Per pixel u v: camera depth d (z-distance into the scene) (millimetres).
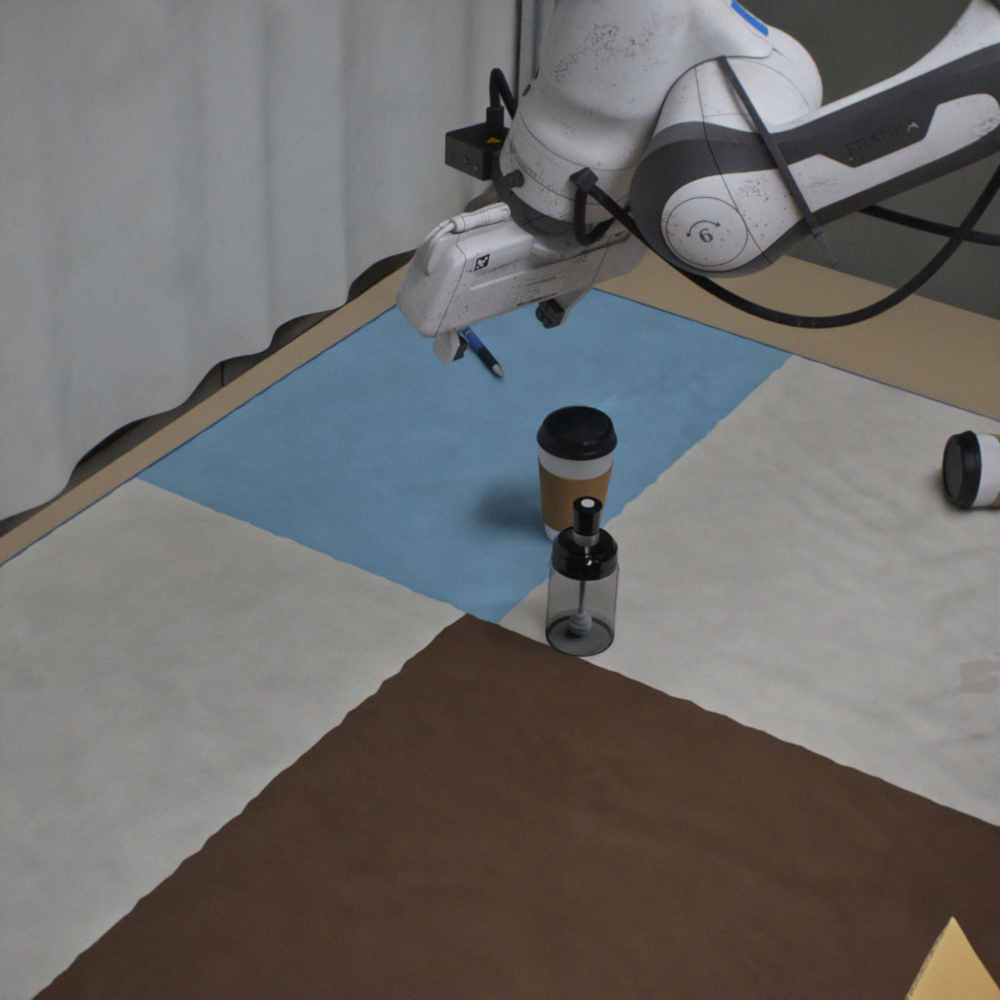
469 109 2421
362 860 1621
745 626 1865
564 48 1419
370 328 2250
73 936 1550
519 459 2062
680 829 1659
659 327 2271
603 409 2138
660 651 1833
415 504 1997
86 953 1538
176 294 2065
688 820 1665
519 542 1954
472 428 2103
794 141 1335
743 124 1362
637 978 1535
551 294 1588
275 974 1527
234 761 1701
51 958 1533
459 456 2063
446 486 2022
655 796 1684
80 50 1870
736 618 1874
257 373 2174
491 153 1550
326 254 2247
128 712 1748
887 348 2253
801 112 1412
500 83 1555
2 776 1683
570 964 1544
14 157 1814
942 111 1312
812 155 1336
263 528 1959
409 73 2286
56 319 1931
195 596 1875
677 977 1537
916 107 1312
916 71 1319
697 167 1351
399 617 1856
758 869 1622
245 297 2169
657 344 2243
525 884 1607
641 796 1685
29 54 1797
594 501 1780
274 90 2116
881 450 2095
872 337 2270
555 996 1519
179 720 1741
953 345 2262
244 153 2092
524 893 1599
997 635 1866
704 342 2249
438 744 1729
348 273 2302
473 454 2067
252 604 1868
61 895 1582
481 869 1618
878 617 1882
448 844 1638
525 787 1687
